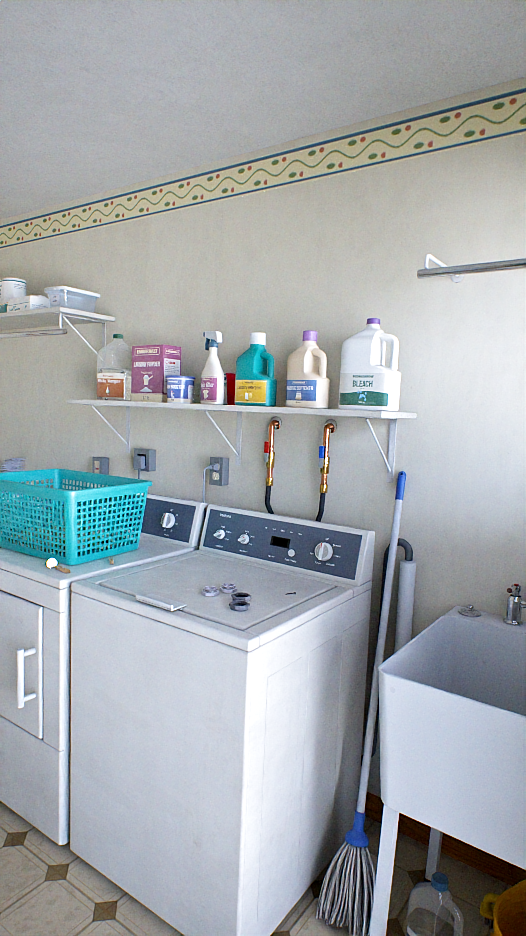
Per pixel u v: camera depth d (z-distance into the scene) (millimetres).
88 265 2820
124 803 1690
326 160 2049
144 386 2435
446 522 1886
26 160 2403
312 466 2164
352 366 1846
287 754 1576
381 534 2021
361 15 1441
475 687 1732
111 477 2303
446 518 1885
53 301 2605
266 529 2085
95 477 2351
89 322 2809
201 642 1472
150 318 2601
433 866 1819
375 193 1953
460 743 1272
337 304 2061
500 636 1690
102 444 2846
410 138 1872
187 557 2119
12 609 1939
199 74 1727
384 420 1987
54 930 1616
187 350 2485
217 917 1502
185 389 2249
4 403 3317
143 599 1609
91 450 2898
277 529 2059
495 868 1861
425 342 1887
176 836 1572
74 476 2418
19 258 3143
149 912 1686
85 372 2885
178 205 2461
